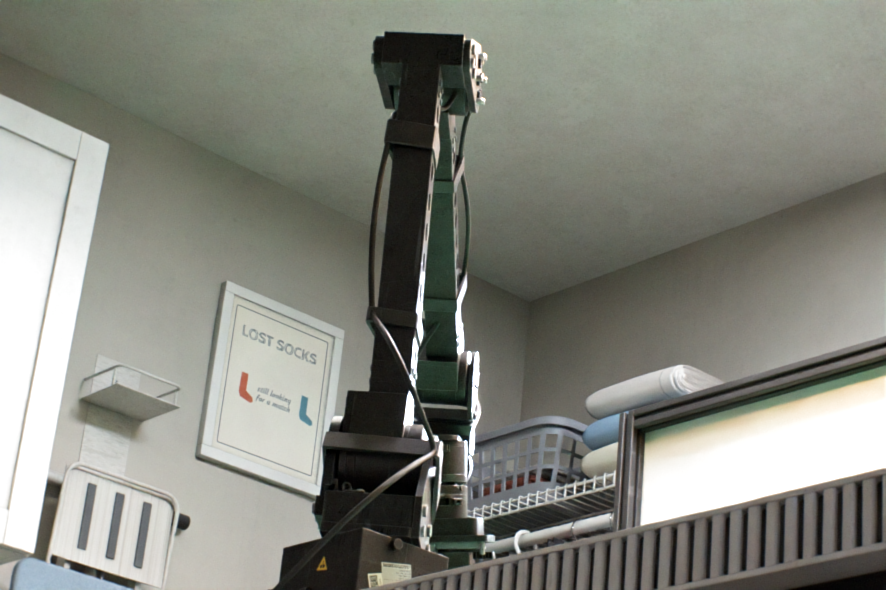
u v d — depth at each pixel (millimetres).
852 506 966
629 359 4101
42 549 3392
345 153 3861
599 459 3574
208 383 3730
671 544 1054
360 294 4077
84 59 3610
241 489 3729
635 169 3814
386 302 1546
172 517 3501
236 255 3875
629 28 3352
